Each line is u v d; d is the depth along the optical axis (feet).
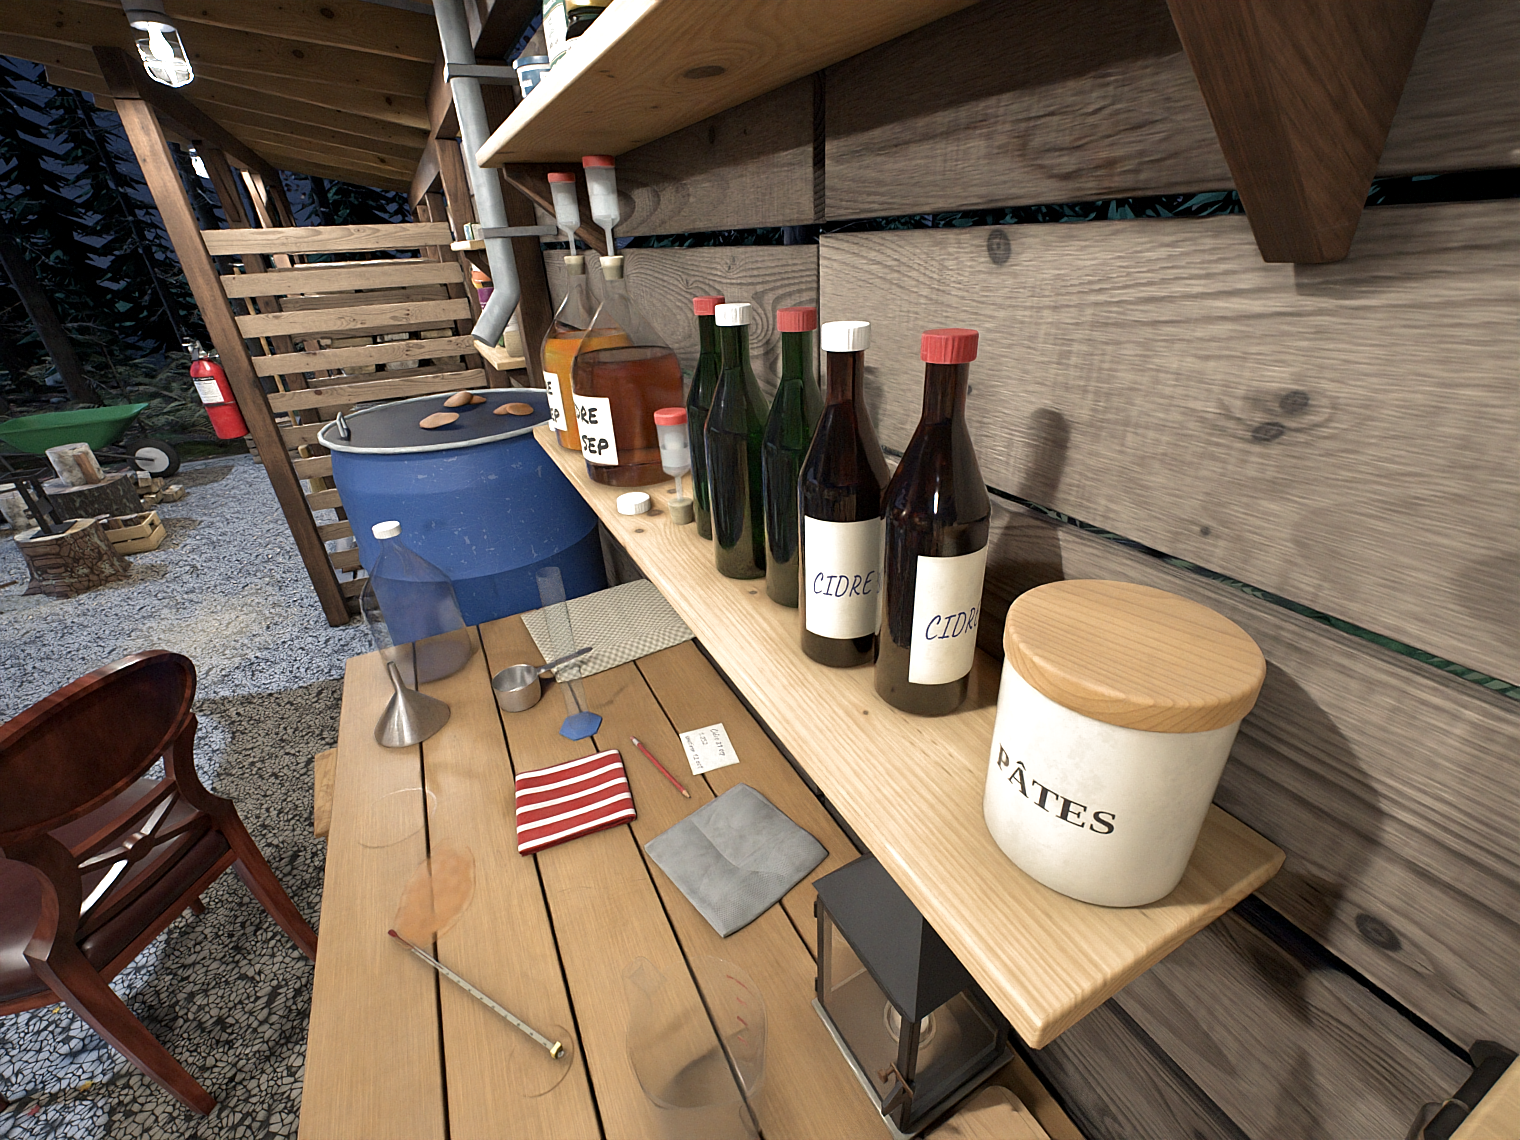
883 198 1.777
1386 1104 1.200
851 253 1.951
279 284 8.545
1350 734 1.099
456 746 3.576
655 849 2.880
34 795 3.455
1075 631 1.093
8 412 23.604
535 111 2.273
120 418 16.536
